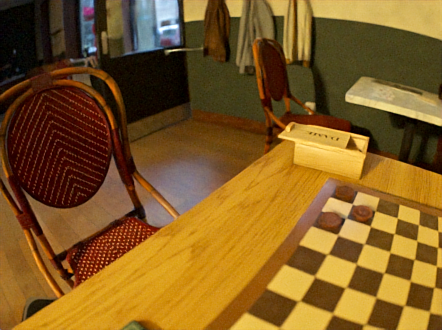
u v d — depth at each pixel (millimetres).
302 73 1915
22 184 496
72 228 1340
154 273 246
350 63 1642
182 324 193
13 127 469
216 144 2263
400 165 411
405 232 251
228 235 295
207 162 1987
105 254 616
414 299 168
